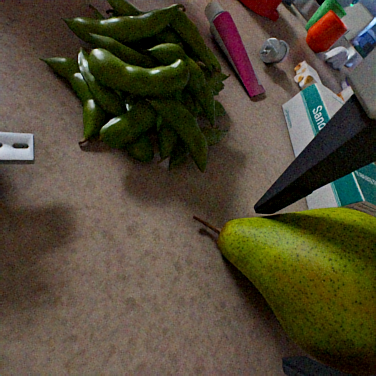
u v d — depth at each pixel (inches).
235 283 4.78
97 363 3.06
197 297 4.21
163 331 3.65
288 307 3.49
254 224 4.25
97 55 3.93
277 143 8.44
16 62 4.32
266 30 14.08
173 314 3.85
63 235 3.49
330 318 2.99
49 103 4.31
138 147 4.58
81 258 3.49
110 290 3.51
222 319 4.28
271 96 10.04
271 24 15.30
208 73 5.82
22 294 2.96
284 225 3.94
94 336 3.16
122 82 4.08
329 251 3.26
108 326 3.30
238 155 6.80
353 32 59.93
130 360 3.26
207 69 5.85
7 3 4.79
